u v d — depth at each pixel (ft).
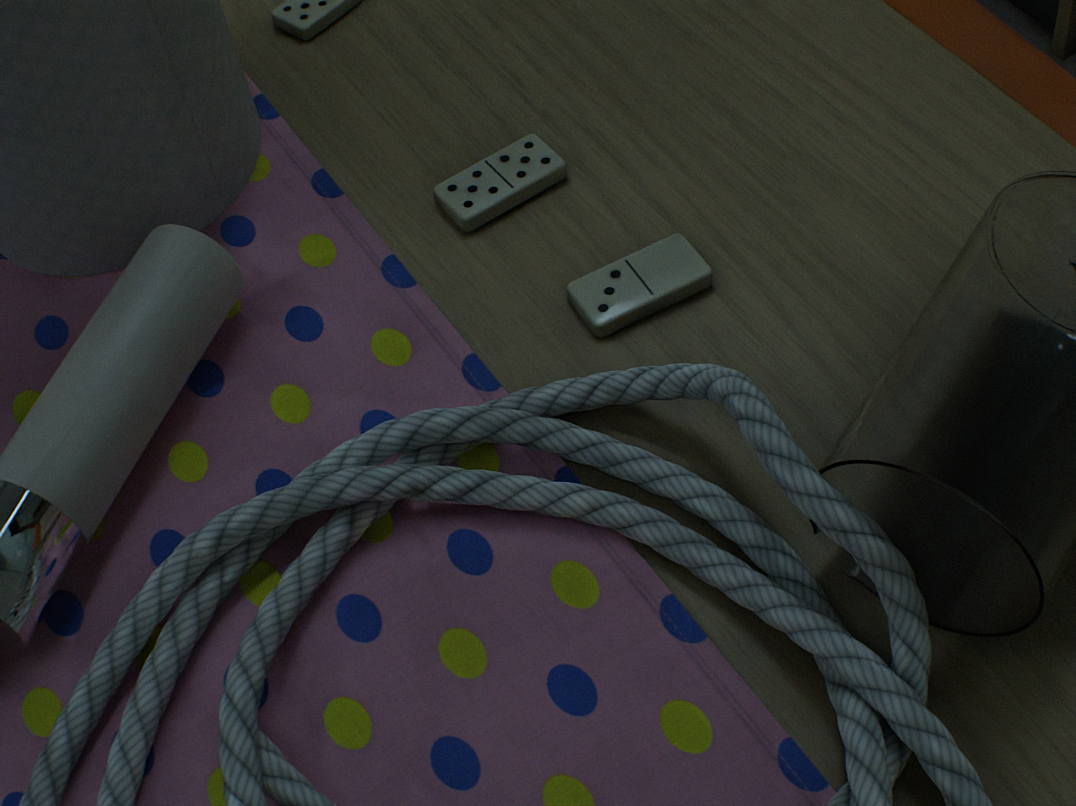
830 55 1.897
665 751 1.350
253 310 1.729
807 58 1.897
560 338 1.658
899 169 1.761
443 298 1.711
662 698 1.383
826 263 1.684
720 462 1.537
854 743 1.263
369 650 1.445
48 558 1.441
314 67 1.989
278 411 1.635
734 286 1.677
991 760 1.310
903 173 1.757
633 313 1.642
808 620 1.338
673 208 1.759
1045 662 1.361
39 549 1.433
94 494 1.493
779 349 1.617
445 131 1.881
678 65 1.913
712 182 1.778
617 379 1.544
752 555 1.440
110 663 1.422
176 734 1.410
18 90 1.535
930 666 1.311
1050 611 1.392
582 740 1.366
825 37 1.920
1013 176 1.737
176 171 1.725
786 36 1.928
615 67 1.922
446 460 1.545
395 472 1.483
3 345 1.742
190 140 1.717
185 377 1.616
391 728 1.393
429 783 1.355
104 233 1.735
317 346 1.685
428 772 1.362
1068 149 1.756
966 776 1.240
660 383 1.513
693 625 1.425
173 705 1.429
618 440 1.567
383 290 1.725
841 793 1.274
